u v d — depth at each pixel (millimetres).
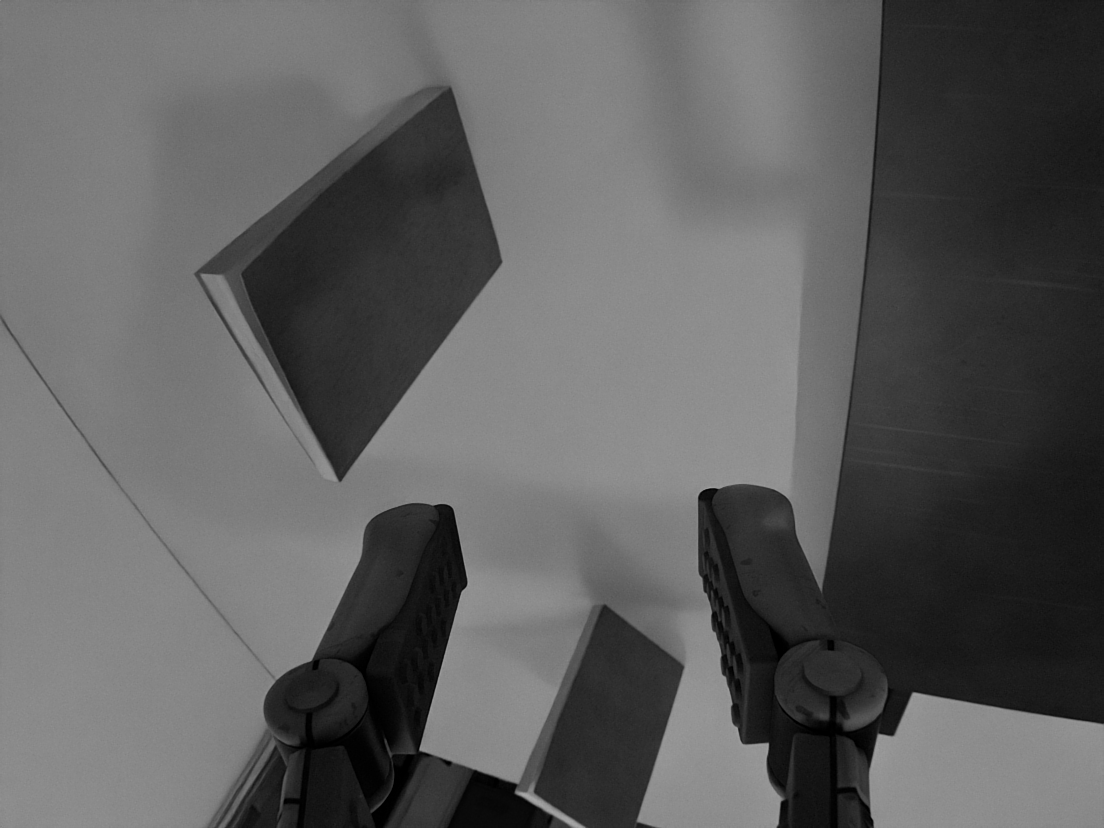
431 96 367
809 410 431
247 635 1135
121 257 584
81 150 513
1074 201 253
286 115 426
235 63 412
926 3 231
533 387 505
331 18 371
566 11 327
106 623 920
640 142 359
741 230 371
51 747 845
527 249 429
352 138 420
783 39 301
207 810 1114
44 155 534
